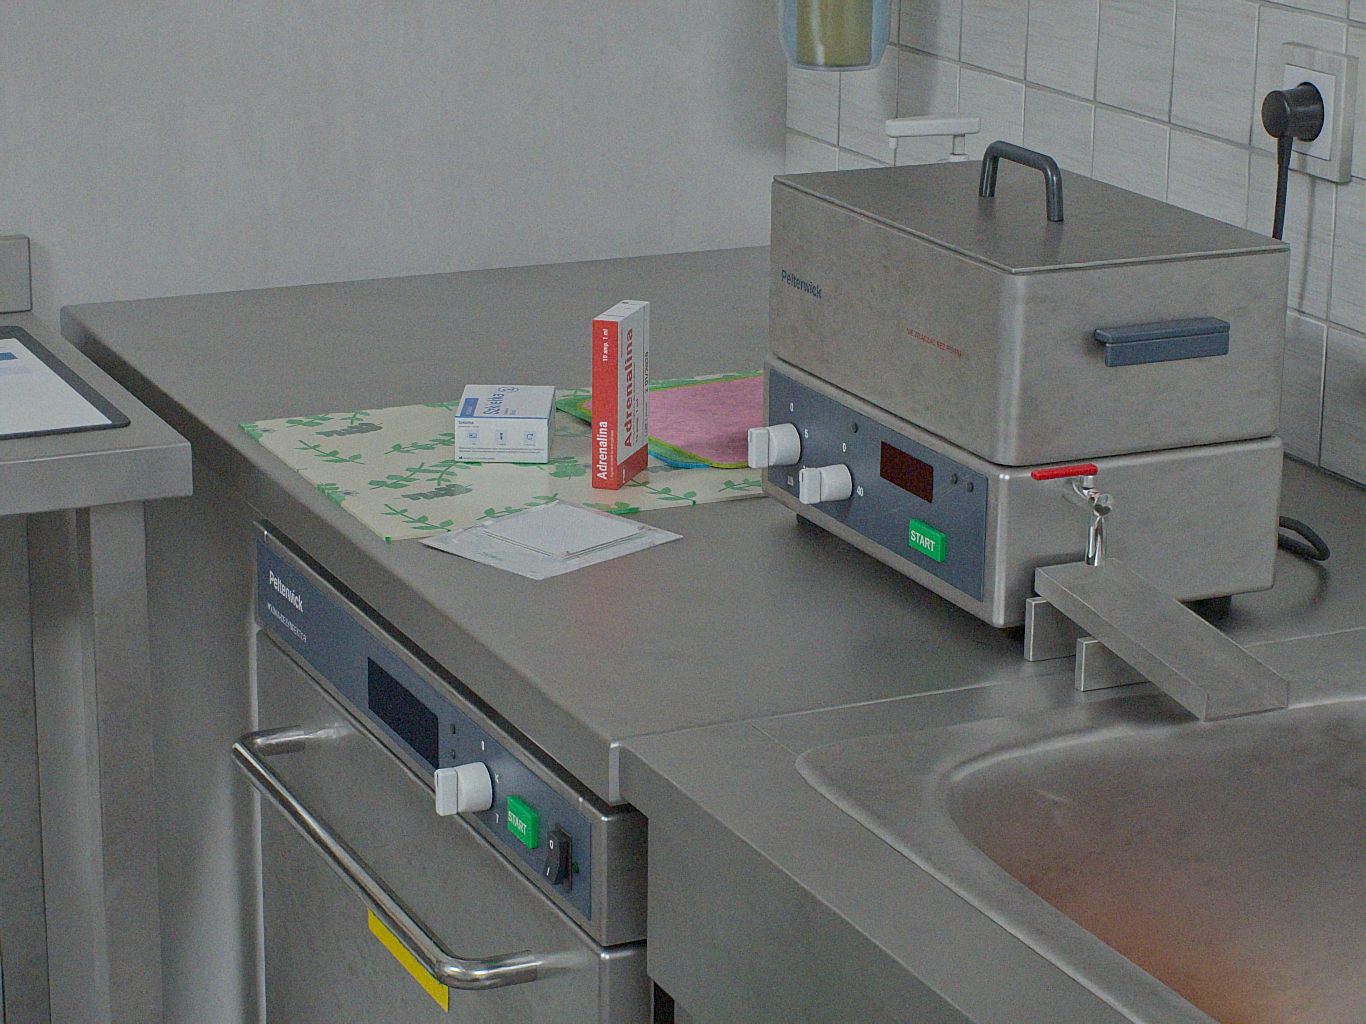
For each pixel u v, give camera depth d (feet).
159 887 8.908
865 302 6.415
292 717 7.315
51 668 8.989
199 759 8.406
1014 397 5.984
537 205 9.245
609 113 9.265
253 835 8.042
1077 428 6.053
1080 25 8.013
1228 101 7.482
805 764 5.507
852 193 6.574
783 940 5.221
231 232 8.884
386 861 6.834
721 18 9.335
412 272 9.137
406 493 7.032
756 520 6.903
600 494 7.043
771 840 5.215
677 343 8.397
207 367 8.099
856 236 6.419
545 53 9.135
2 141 8.554
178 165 8.772
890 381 6.357
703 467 7.256
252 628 7.859
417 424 7.574
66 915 9.198
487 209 9.183
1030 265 5.946
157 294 8.840
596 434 7.050
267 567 7.348
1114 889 5.778
